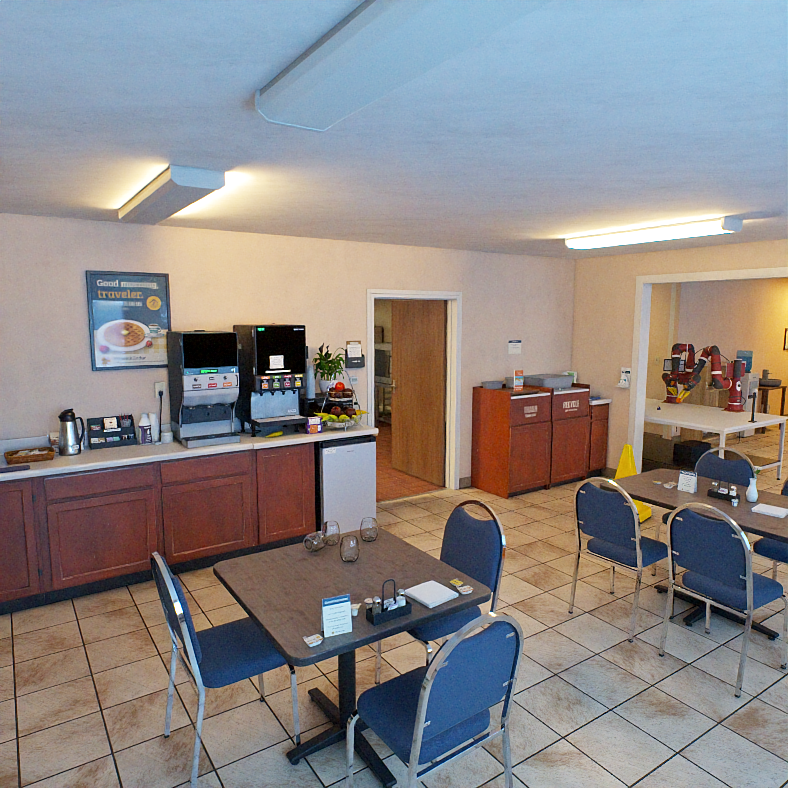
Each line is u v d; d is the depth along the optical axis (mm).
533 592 3982
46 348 4089
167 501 4087
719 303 8865
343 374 5417
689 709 2801
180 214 3920
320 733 2549
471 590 2356
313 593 2356
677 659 3208
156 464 4038
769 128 2103
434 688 1800
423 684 1764
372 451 4966
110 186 3067
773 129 2114
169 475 4075
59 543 3744
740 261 5449
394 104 1868
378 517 5453
